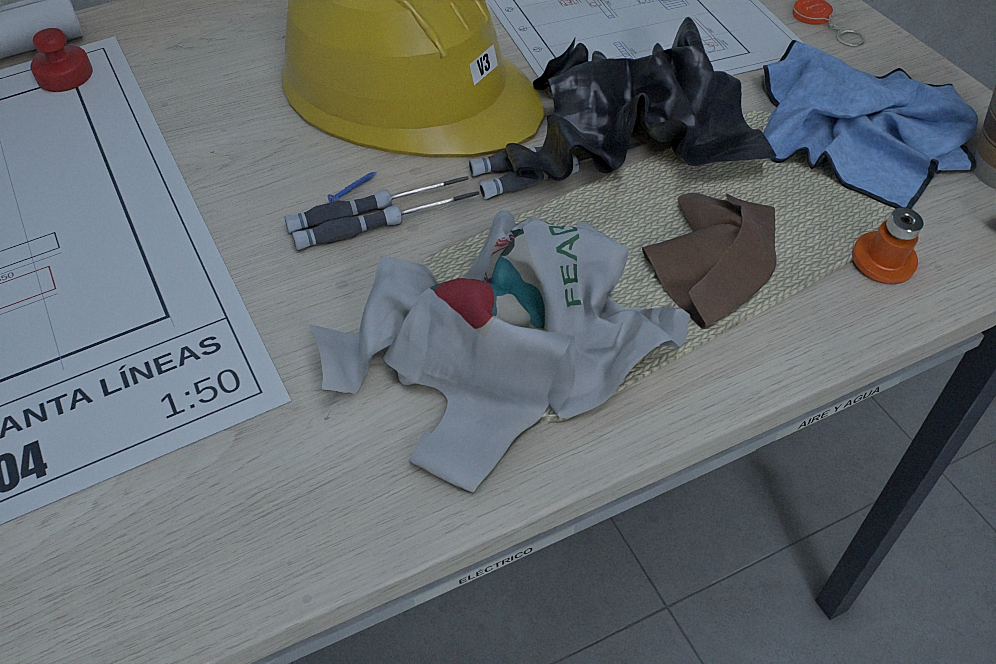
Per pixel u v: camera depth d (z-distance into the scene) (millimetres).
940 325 714
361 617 767
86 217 820
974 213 797
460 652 1456
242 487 633
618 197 816
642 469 635
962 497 1616
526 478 632
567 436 654
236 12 1050
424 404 676
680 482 861
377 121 862
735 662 1434
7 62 995
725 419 660
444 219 808
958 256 763
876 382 916
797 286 739
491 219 806
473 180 842
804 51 935
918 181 823
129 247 792
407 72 827
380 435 659
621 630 1474
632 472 633
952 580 1513
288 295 752
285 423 667
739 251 731
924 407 1746
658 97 845
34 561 599
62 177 858
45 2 979
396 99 843
